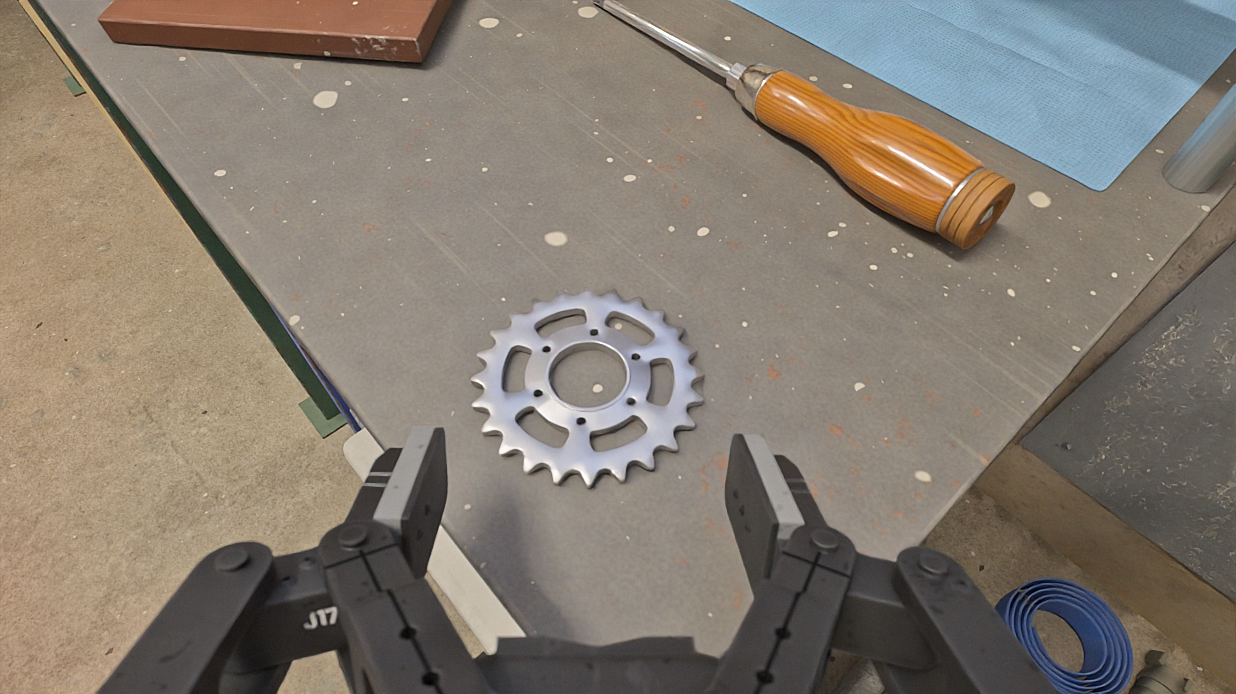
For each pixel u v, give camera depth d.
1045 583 0.876
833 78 0.306
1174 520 0.774
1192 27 0.332
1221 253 0.596
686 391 0.207
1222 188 0.268
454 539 0.186
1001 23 0.332
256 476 0.998
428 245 0.246
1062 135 0.284
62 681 0.841
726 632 0.172
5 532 0.946
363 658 0.096
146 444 1.025
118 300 1.181
